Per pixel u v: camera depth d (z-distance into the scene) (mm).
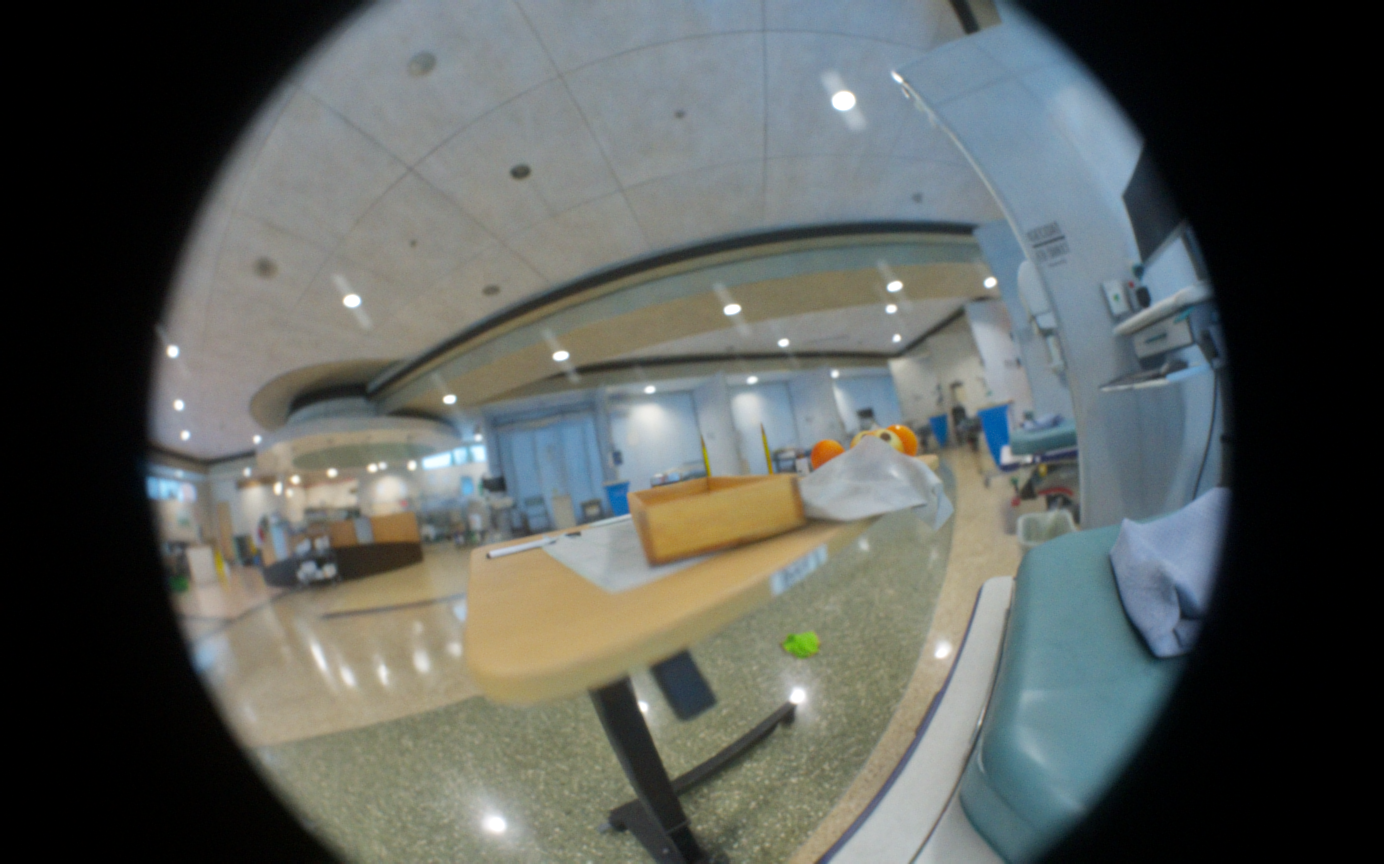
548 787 611
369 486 6755
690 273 3687
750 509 293
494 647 144
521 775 645
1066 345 654
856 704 841
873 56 949
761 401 9506
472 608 206
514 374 4814
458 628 1937
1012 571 1153
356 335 2787
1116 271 360
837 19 708
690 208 2813
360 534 3561
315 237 1167
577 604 210
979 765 117
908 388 8924
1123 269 325
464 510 6308
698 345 7111
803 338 7758
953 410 6440
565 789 613
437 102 877
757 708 984
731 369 7962
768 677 1174
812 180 2480
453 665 1376
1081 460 646
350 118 537
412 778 449
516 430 7115
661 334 4697
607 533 499
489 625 175
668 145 1949
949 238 3029
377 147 906
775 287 3757
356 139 720
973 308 4368
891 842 113
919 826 116
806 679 1088
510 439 7039
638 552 343
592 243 3059
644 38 938
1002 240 2002
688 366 7573
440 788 462
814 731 778
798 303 4320
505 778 613
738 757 707
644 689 1230
